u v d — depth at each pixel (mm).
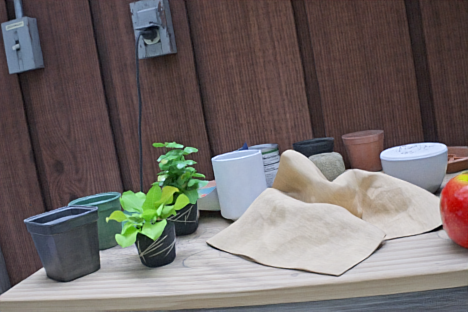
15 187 1292
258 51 1104
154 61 1158
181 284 582
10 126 1268
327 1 1055
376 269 527
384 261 544
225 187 787
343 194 649
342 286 516
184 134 1169
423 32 1023
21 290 641
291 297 530
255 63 1109
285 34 1086
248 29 1101
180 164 740
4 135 1276
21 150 1271
